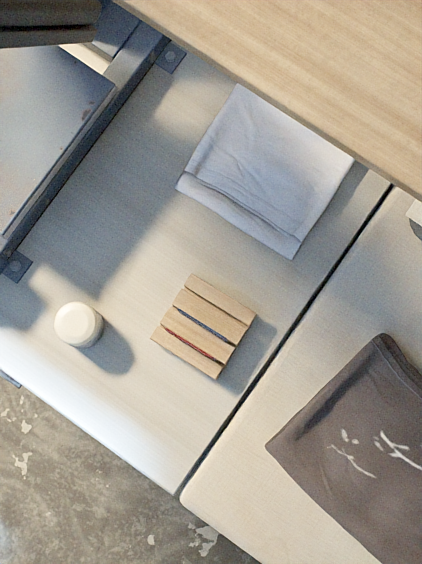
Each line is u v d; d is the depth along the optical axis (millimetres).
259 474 1221
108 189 1293
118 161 1299
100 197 1292
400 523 1169
